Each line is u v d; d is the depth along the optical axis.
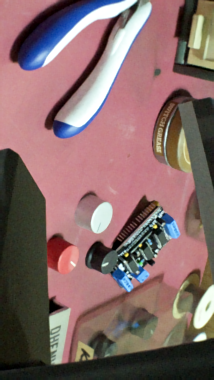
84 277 0.412
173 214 0.498
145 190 0.443
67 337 0.421
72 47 0.319
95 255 0.401
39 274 0.115
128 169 0.413
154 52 0.390
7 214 0.105
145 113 0.407
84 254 0.402
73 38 0.317
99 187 0.390
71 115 0.316
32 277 0.110
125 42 0.332
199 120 0.105
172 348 0.060
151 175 0.443
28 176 0.122
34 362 0.087
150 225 0.436
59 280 0.387
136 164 0.419
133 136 0.404
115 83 0.365
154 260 0.498
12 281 0.099
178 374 0.058
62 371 0.062
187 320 0.620
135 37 0.337
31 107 0.309
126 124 0.391
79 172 0.365
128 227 0.441
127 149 0.403
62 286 0.393
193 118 0.106
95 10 0.299
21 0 0.275
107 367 0.061
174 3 0.390
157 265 0.506
